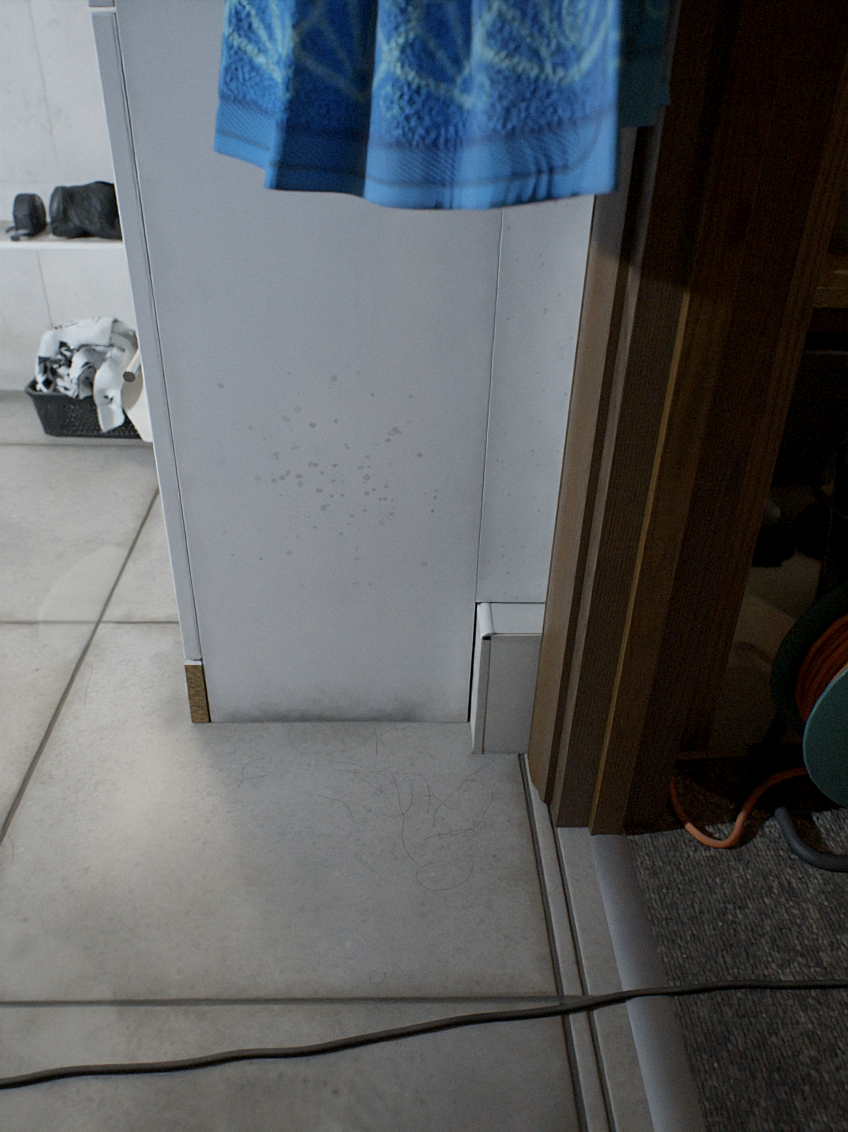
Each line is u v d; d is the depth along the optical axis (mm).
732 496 714
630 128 602
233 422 833
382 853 883
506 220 743
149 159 711
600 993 768
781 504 1488
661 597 749
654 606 754
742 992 771
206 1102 685
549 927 821
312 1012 747
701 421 665
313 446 848
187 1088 694
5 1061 707
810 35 544
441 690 1012
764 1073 714
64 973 770
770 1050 729
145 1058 712
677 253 611
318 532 898
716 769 987
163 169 716
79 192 1639
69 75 1653
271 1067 708
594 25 413
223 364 803
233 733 1016
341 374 811
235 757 985
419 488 874
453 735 1022
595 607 768
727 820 928
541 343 800
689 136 573
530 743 969
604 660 799
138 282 764
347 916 823
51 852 874
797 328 769
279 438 842
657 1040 730
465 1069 711
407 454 855
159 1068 701
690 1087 702
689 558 744
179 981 767
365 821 916
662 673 809
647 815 908
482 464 862
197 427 834
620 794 874
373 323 786
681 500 700
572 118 437
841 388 1441
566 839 903
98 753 985
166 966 778
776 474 1530
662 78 517
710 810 939
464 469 865
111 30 666
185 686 1080
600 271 670
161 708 1047
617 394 676
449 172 497
